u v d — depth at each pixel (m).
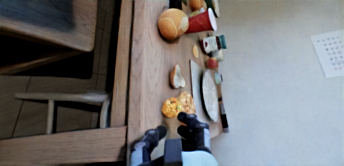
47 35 0.454
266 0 1.092
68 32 0.509
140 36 0.363
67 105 0.880
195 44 0.696
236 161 0.848
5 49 0.711
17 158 0.387
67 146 0.353
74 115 0.902
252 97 0.925
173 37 0.423
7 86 0.692
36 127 0.747
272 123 0.852
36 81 0.782
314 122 0.797
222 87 0.998
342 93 0.799
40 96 0.682
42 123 0.769
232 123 0.914
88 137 0.344
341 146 0.738
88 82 1.019
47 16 0.464
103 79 1.125
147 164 0.148
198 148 0.171
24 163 0.375
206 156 0.154
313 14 0.965
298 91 0.862
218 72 0.999
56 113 0.827
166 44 0.453
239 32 1.079
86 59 1.041
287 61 0.928
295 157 0.776
